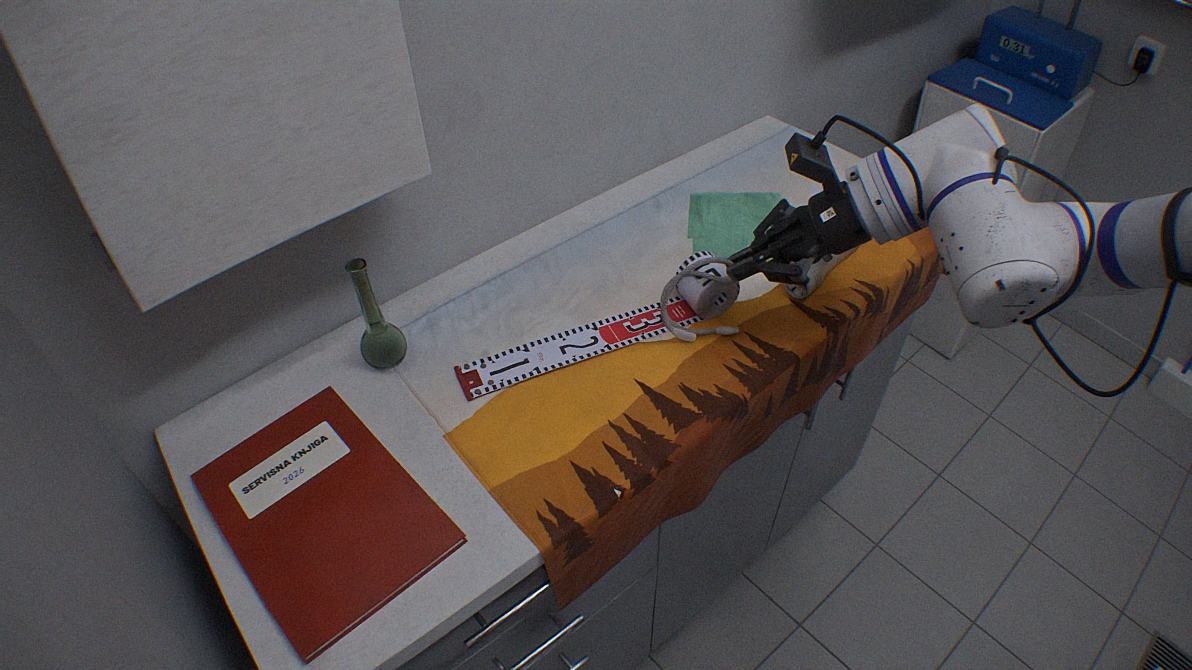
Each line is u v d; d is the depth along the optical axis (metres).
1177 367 1.855
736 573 1.463
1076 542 1.589
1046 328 2.148
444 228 1.009
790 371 0.910
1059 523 1.633
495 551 0.720
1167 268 0.500
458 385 0.887
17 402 0.524
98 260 0.682
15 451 0.464
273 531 0.720
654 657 1.458
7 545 0.367
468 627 0.771
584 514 0.750
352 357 0.928
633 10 1.014
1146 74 1.584
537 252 1.080
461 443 0.821
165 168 0.582
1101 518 1.631
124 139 0.541
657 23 1.061
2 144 0.549
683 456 0.814
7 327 0.592
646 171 1.243
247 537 0.714
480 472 0.792
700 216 1.122
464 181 0.986
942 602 1.510
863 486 1.753
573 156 1.103
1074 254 0.602
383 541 0.713
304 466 0.783
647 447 0.811
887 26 1.525
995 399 1.942
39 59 0.454
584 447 0.814
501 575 0.700
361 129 0.705
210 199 0.631
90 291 0.692
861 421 1.473
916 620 1.484
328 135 0.683
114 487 0.713
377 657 0.636
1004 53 1.678
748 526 1.314
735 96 1.294
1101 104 1.732
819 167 0.699
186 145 0.586
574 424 0.839
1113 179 1.808
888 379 1.441
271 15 0.575
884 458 1.813
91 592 0.469
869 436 1.867
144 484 0.871
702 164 1.255
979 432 1.859
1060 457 1.780
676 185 1.205
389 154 0.745
